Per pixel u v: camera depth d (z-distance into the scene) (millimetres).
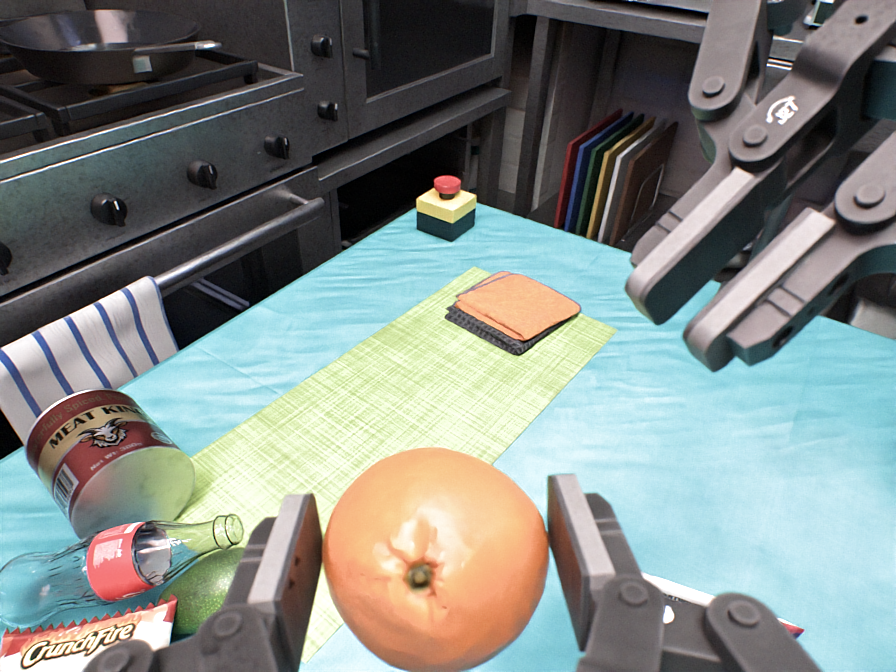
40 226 754
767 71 1337
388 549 133
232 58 1001
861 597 483
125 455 440
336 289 789
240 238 951
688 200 145
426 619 130
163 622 396
